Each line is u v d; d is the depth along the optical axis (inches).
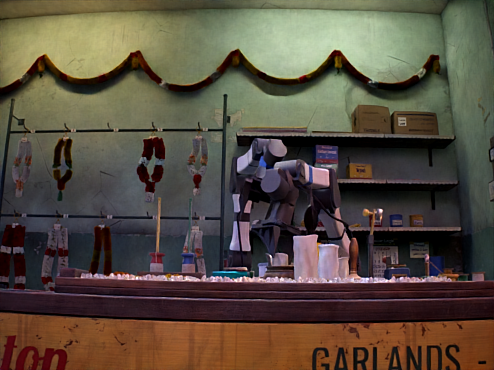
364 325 29.38
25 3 139.79
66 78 140.57
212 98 140.34
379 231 124.03
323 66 139.48
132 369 29.11
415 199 133.48
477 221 120.49
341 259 55.41
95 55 143.95
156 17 145.99
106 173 136.64
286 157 136.50
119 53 143.87
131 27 145.52
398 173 135.00
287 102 139.65
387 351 29.04
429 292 30.94
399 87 138.36
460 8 128.55
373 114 129.85
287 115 138.89
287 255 50.62
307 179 56.27
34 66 141.33
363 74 139.11
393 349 29.03
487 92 114.04
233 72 141.80
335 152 129.99
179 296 31.23
